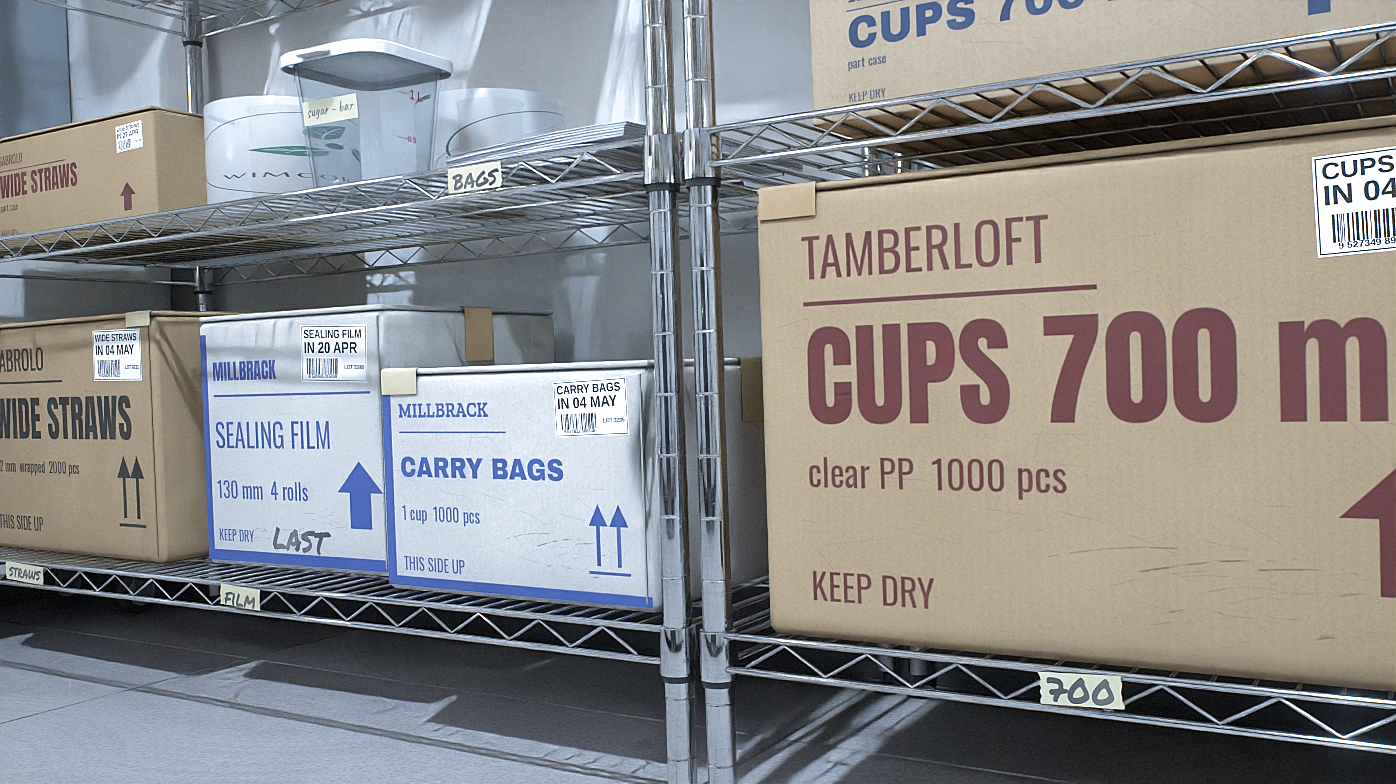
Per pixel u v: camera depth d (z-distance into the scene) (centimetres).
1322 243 75.0
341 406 132.0
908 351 89.2
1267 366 77.0
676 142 99.0
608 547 107.7
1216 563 78.9
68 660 166.2
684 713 99.8
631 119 156.4
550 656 159.2
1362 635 74.8
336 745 123.7
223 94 198.8
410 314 131.9
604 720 129.4
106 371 149.4
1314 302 75.5
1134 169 80.6
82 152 154.3
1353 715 114.6
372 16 180.2
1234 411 78.0
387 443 121.7
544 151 112.1
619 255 158.2
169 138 148.8
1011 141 107.7
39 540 159.2
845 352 91.7
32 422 159.0
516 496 113.1
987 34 89.7
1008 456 85.7
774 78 145.3
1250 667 78.1
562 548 110.5
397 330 130.1
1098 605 82.9
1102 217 81.8
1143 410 80.9
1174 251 79.5
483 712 134.0
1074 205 82.7
